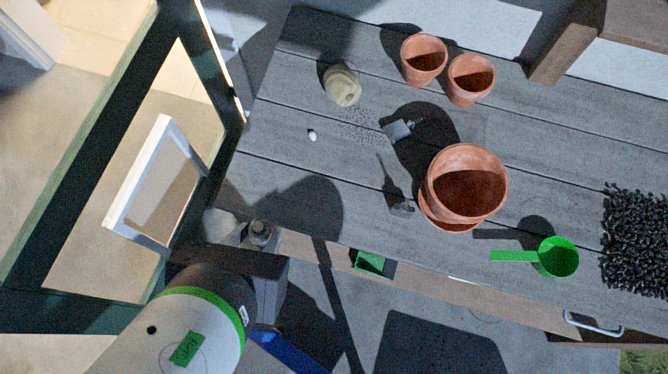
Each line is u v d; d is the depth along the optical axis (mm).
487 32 1125
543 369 1794
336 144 1091
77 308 1249
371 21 1217
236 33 1445
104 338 1781
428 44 1101
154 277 1698
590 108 1141
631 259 996
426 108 1127
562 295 996
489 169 962
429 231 1032
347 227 1029
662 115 1141
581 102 1146
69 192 1061
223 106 1767
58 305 1162
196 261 537
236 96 1821
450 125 1115
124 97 1144
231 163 1068
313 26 1192
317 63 1158
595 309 989
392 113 1120
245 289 491
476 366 1790
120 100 1133
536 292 996
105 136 1122
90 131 1062
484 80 1092
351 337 1810
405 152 1089
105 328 1438
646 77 1115
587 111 1138
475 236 1031
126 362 348
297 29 1188
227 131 1895
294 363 1570
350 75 1061
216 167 1905
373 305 1850
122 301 1497
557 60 1063
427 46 1107
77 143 1051
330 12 1229
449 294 1610
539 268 982
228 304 451
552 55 1053
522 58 1186
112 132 1144
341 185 1059
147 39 1158
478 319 1845
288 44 1173
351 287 1870
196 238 1913
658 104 1150
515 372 1787
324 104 1123
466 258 1015
